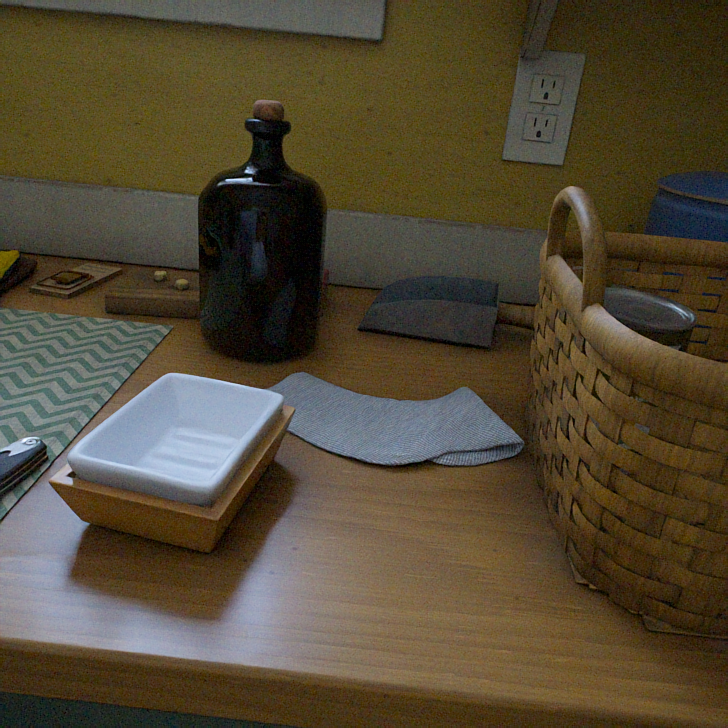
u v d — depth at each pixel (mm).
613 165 728
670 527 307
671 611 327
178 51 708
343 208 768
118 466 335
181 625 308
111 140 752
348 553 363
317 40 694
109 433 369
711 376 269
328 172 751
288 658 297
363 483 425
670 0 659
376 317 650
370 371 579
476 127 721
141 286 668
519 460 466
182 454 392
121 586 327
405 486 426
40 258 784
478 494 425
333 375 565
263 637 306
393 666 298
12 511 371
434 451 453
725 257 489
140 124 742
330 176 753
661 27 669
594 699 291
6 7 700
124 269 775
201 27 696
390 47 693
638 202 743
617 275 503
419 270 771
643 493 306
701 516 299
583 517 345
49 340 576
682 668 311
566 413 367
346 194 761
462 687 291
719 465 285
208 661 292
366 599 333
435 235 753
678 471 294
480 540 383
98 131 748
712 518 297
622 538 323
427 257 764
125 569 338
